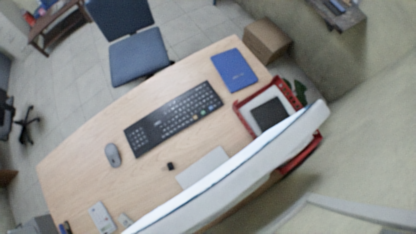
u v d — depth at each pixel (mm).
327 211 261
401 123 259
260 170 236
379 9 591
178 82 742
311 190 387
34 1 1386
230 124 695
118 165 619
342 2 712
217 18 1810
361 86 940
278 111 674
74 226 536
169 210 260
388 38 644
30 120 1313
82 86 1542
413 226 73
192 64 769
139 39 1149
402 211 104
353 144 415
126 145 659
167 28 1755
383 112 391
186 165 647
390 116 332
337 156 441
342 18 659
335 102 1244
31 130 1374
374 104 507
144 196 606
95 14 850
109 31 1035
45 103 1478
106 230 534
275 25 1485
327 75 1367
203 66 767
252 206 563
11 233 296
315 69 1470
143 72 1084
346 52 1041
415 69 341
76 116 1447
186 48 1675
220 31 1750
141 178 625
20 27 1279
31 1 1334
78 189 591
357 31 847
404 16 453
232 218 564
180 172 638
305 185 439
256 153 249
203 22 1786
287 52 1701
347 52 1032
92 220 556
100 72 1590
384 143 275
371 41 783
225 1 1911
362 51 898
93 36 1744
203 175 626
